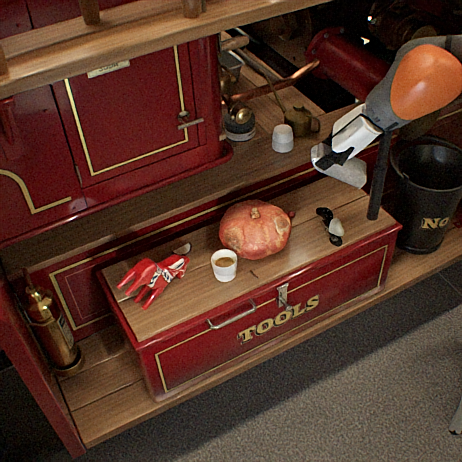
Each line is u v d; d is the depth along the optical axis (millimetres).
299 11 1862
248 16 986
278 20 1907
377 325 2303
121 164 1345
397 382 2123
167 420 2060
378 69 1704
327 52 1836
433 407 2045
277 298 1494
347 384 2128
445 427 1989
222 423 2043
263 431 2015
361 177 1368
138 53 929
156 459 1960
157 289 1395
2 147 1116
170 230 1600
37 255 1444
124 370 1631
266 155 1681
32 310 1323
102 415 1536
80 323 1662
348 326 2307
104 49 903
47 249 1457
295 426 2023
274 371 2181
